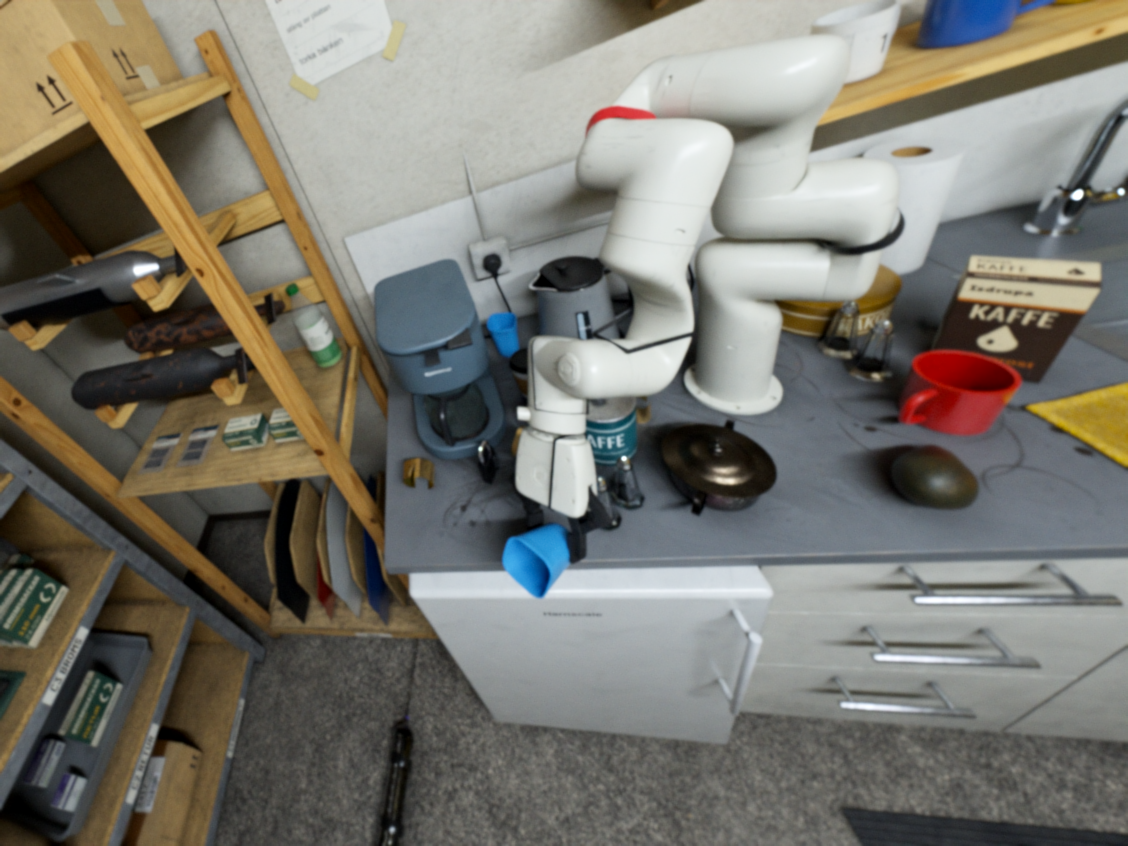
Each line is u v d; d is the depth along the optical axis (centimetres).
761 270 56.3
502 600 68.2
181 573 181.1
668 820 91.2
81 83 47.1
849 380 66.7
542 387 58.0
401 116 86.7
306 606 147.4
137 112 54.3
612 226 47.4
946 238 78.8
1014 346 56.5
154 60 71.6
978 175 76.5
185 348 137.8
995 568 52.0
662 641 68.0
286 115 90.1
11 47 56.2
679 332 49.4
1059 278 51.5
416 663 130.9
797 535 54.9
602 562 61.4
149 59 70.2
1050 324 53.2
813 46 38.5
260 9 79.5
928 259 77.0
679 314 48.5
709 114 45.3
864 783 85.4
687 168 40.9
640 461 69.8
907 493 51.2
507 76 79.8
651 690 81.1
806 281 53.7
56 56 45.8
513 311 108.6
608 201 89.0
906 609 60.1
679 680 76.2
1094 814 74.4
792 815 85.9
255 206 99.8
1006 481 51.1
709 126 40.4
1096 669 61.7
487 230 96.8
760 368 64.9
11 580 98.2
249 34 82.2
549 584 52.6
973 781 81.1
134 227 113.0
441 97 83.6
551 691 90.2
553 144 85.4
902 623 62.3
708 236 90.1
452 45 78.2
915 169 67.7
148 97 61.9
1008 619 57.8
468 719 116.3
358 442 153.1
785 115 41.9
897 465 52.5
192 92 68.8
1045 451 51.8
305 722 130.6
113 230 114.6
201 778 120.8
